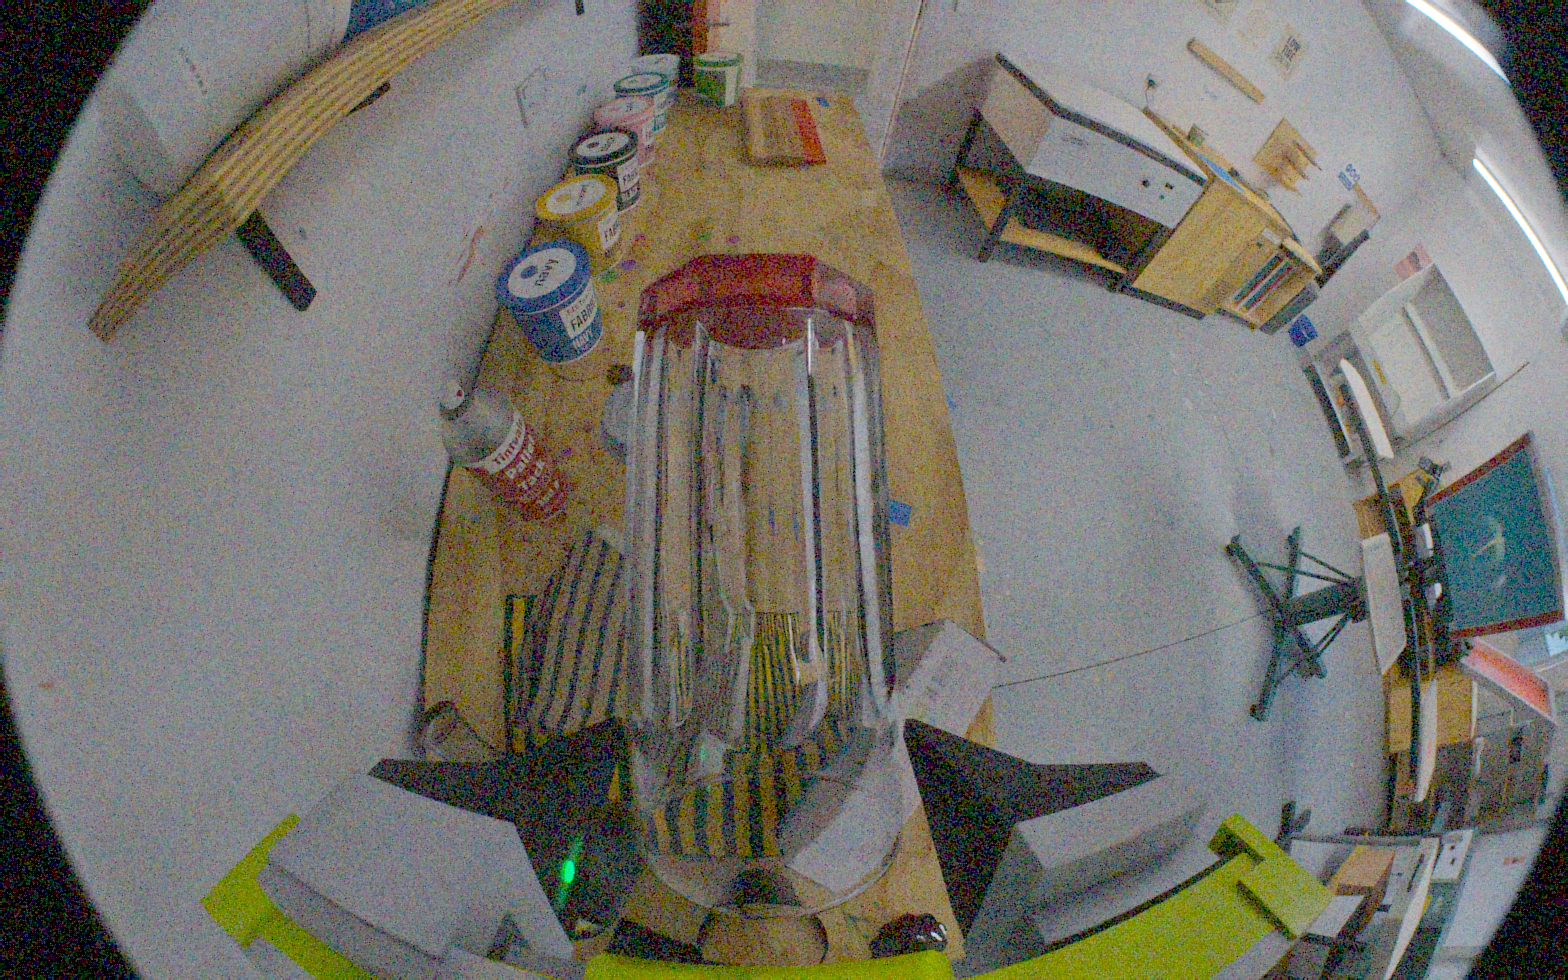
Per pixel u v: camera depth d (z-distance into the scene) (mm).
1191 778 1191
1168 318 2121
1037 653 1334
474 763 68
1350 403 1042
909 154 2066
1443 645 970
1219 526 1618
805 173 687
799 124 737
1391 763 1160
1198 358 2038
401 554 357
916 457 500
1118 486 1607
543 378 487
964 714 282
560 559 417
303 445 222
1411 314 1265
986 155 2026
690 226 604
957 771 81
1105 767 70
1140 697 1303
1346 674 1412
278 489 196
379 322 301
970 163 2090
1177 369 1953
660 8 980
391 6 89
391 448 342
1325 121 922
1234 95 1162
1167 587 1472
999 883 57
